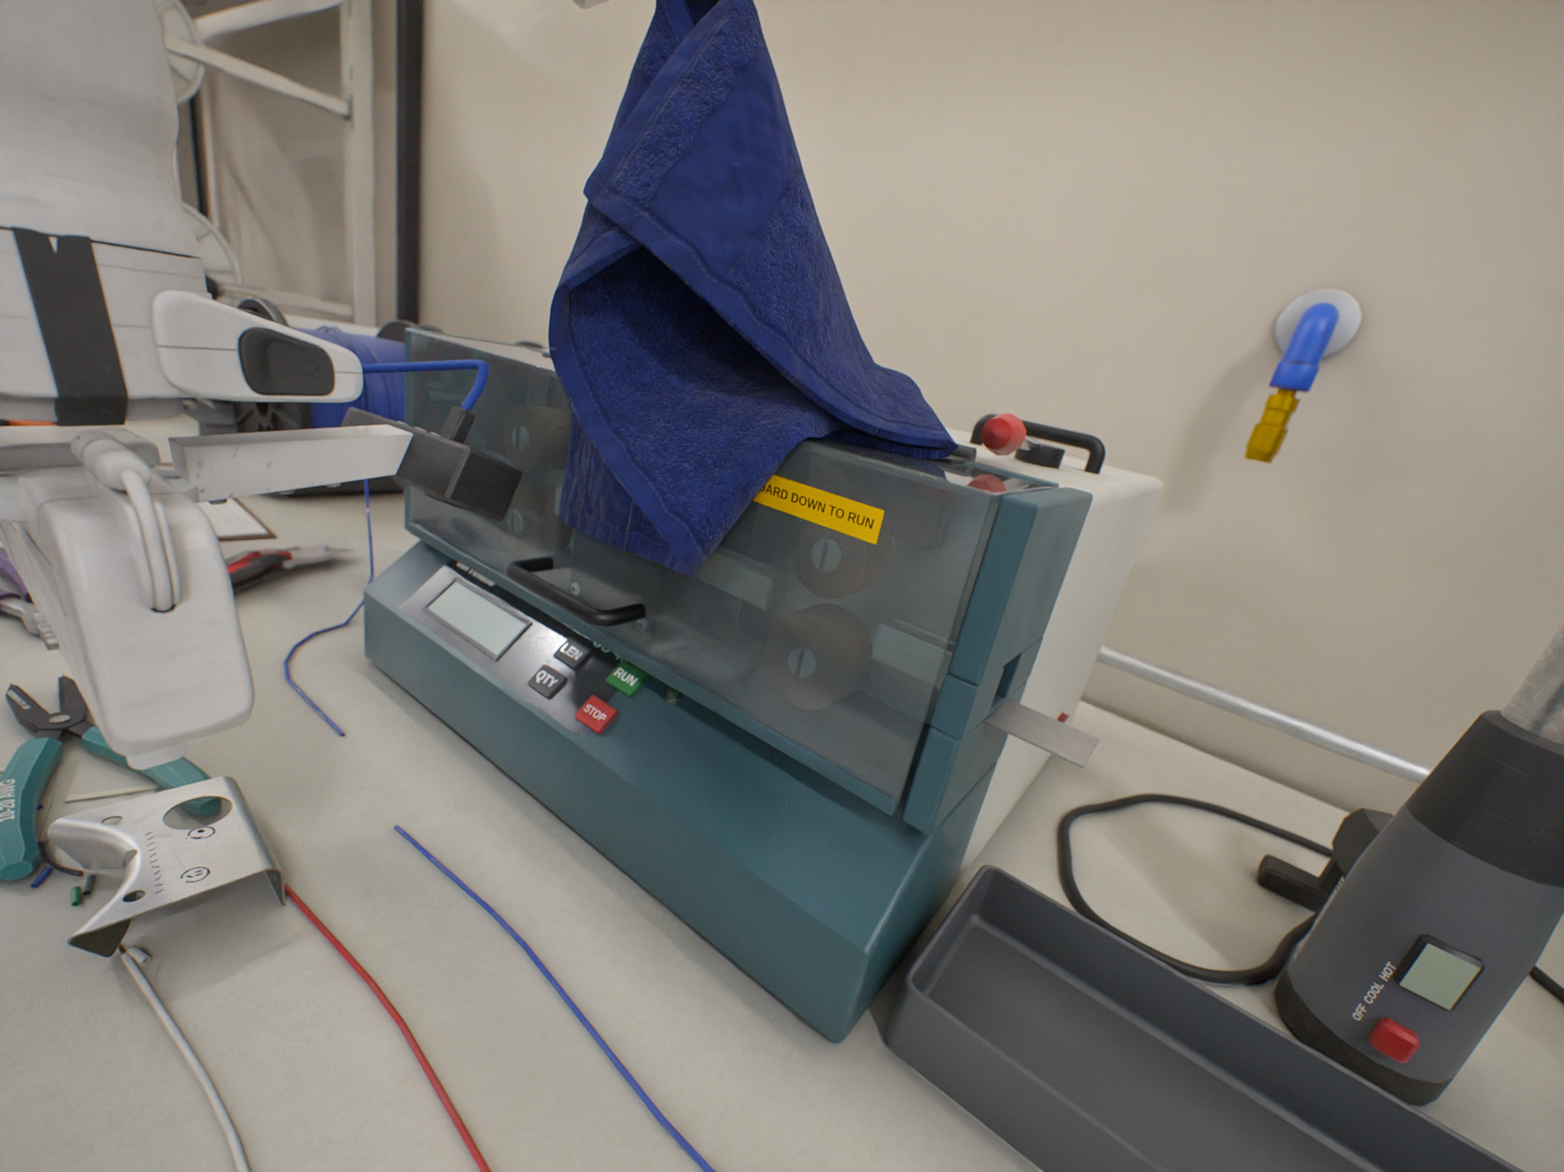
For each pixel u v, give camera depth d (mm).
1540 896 284
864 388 303
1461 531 562
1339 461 600
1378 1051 319
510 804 398
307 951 289
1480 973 293
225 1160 218
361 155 1335
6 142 183
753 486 274
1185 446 666
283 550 626
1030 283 724
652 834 337
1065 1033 321
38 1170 207
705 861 317
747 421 279
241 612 546
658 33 254
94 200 199
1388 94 544
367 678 492
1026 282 727
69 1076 231
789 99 854
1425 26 526
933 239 777
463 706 430
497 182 1217
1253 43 587
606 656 395
